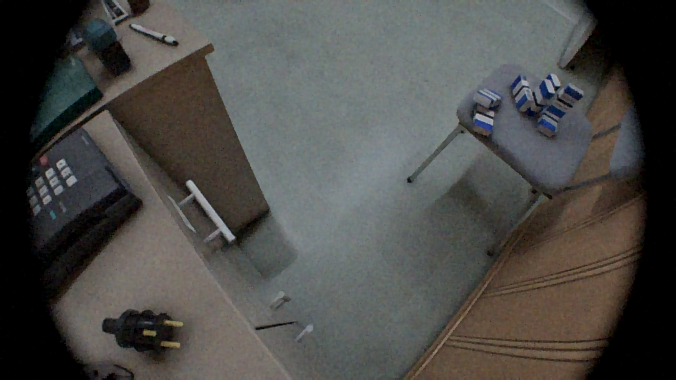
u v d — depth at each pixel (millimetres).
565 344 428
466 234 1115
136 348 220
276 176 1177
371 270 1031
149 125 465
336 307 968
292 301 968
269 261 1023
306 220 1100
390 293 999
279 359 272
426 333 946
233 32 1577
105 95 381
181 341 253
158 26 456
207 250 365
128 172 328
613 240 517
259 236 1061
